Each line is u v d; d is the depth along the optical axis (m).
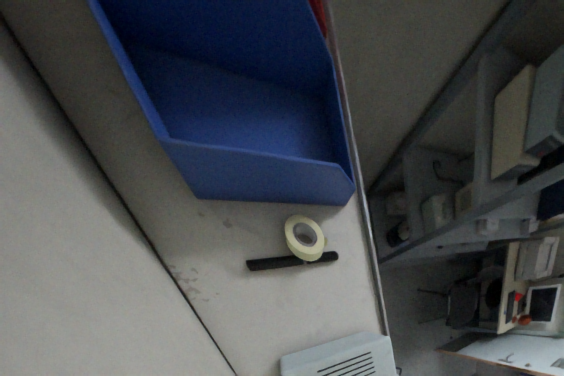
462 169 1.009
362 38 0.463
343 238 0.305
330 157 0.261
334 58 0.234
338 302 0.333
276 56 0.189
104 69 0.162
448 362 2.951
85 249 0.121
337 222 0.293
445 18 0.459
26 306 0.080
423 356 2.591
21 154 0.107
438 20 0.459
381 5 0.416
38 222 0.100
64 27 0.149
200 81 0.187
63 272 0.101
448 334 2.735
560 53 0.454
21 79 0.132
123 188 0.185
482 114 0.562
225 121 0.203
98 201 0.154
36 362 0.075
